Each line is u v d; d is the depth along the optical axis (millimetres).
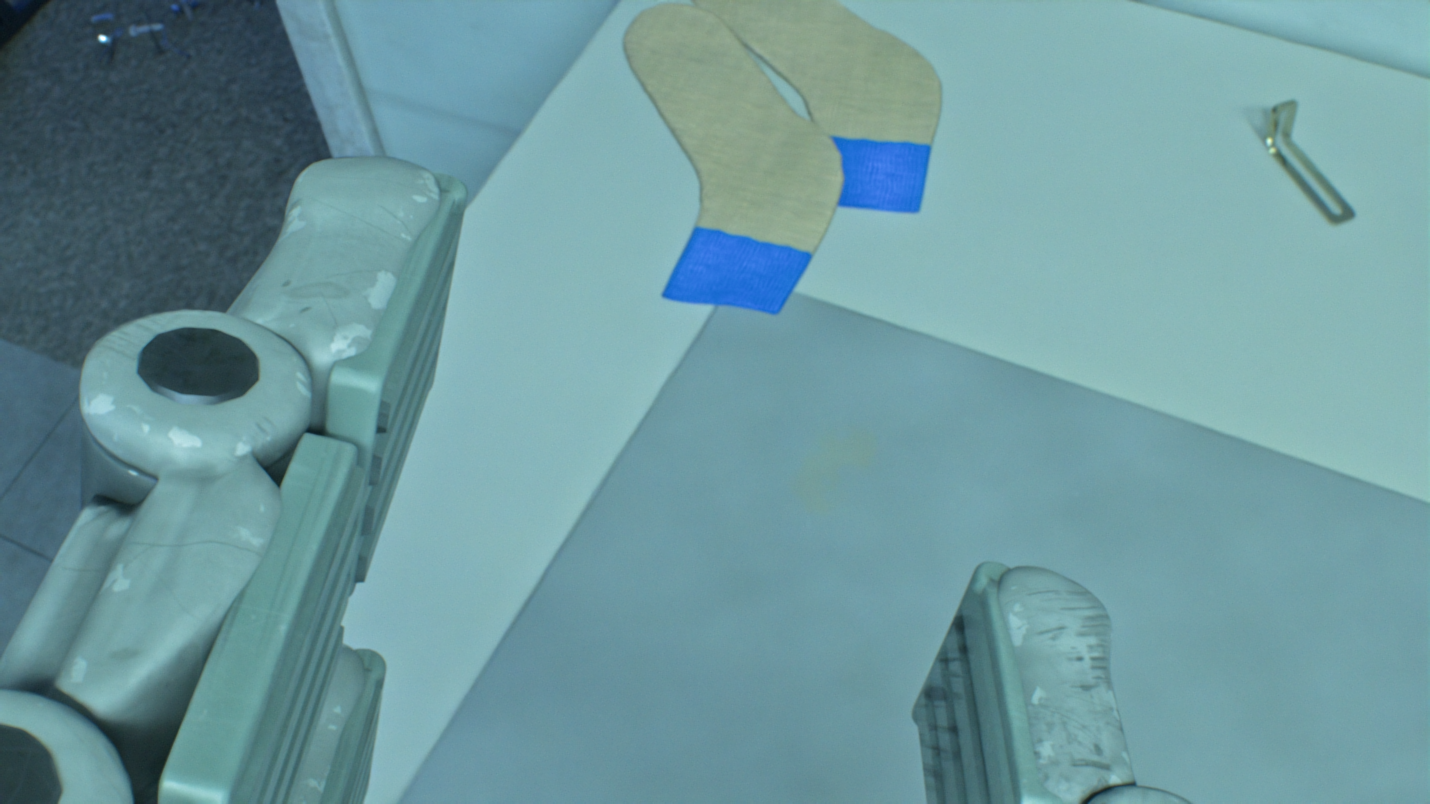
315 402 109
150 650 83
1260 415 689
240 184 2150
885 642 638
